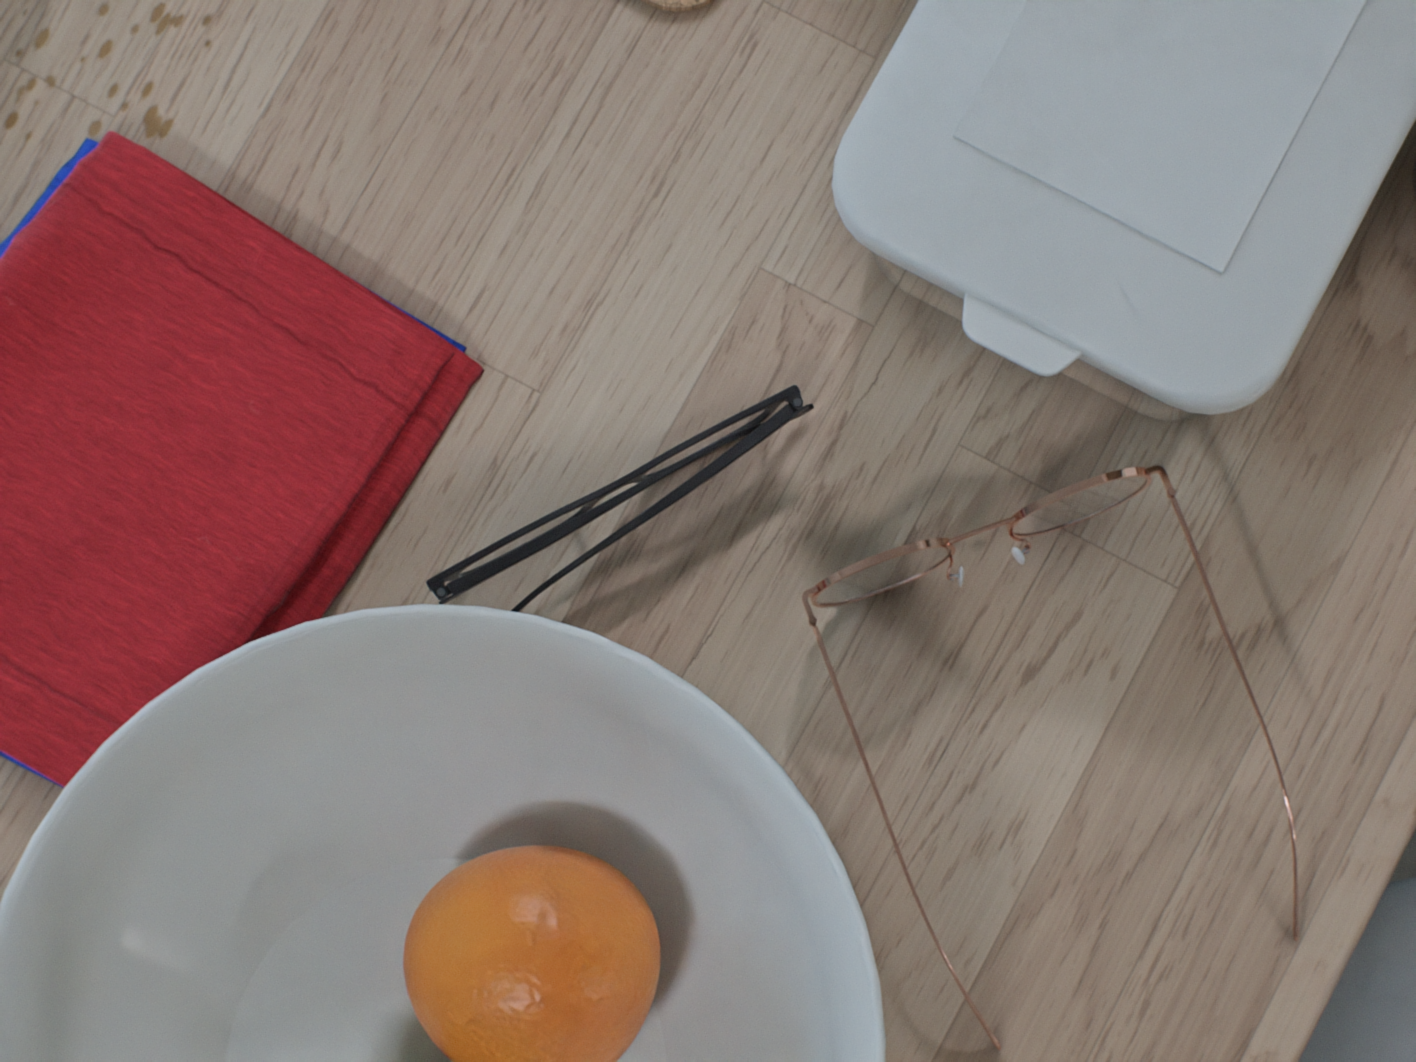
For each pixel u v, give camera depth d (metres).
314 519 1.226
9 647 1.216
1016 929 1.212
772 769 1.131
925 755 1.224
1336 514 1.242
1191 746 1.225
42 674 1.215
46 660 1.216
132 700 1.213
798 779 1.222
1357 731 1.227
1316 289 1.177
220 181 1.265
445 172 1.266
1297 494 1.244
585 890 1.153
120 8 1.278
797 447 1.246
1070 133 1.186
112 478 1.229
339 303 1.242
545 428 1.247
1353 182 1.184
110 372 1.236
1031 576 1.237
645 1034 1.201
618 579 1.236
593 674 1.154
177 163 1.266
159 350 1.238
